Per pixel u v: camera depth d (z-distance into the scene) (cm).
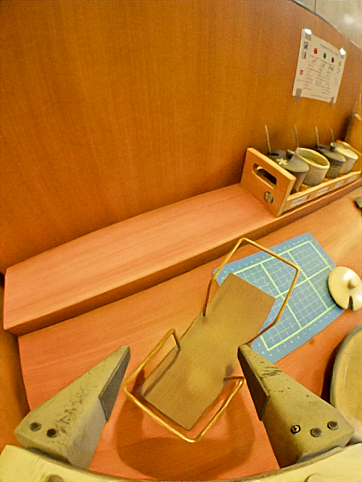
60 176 18.2
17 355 20.1
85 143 17.1
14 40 6.6
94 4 7.5
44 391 14.8
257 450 11.5
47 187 18.2
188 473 10.4
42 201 18.9
